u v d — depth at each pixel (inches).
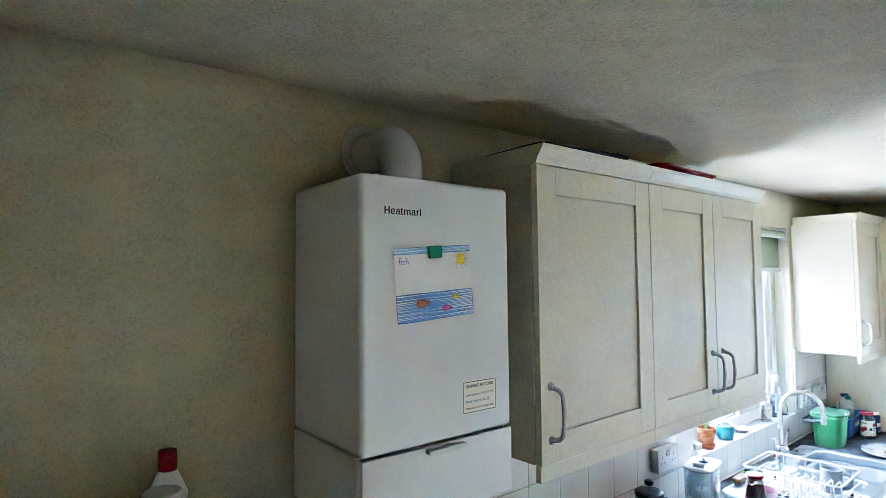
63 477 38.90
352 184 42.60
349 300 42.48
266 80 49.90
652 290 64.77
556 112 61.19
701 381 71.71
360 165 54.35
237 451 46.66
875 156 85.19
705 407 71.45
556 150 53.88
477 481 47.49
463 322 47.38
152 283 43.24
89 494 39.83
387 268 42.85
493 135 67.56
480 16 38.30
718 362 74.24
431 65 47.18
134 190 42.76
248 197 48.37
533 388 52.50
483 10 37.43
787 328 124.46
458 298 47.10
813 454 112.97
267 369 48.66
